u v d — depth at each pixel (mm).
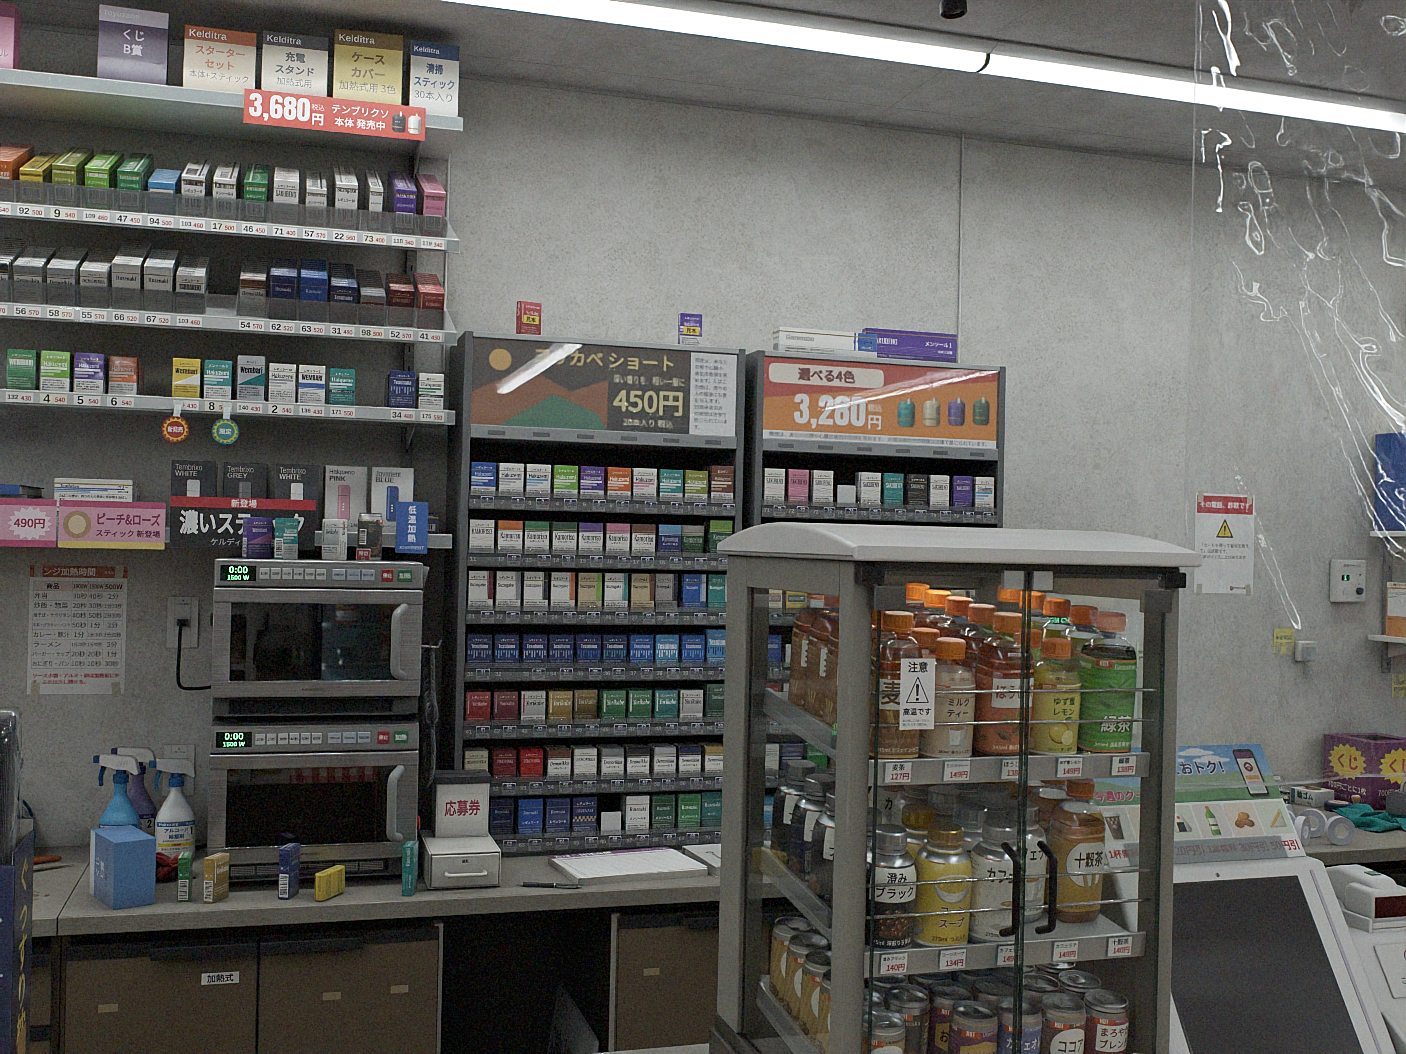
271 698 2855
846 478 3737
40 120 3172
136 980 2662
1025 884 1539
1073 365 3960
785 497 3388
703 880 3005
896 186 3801
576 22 3097
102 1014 2643
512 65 3388
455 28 3149
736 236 3665
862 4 2955
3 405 3038
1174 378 4059
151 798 3234
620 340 3571
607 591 3254
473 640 3162
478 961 3442
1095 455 3979
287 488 3056
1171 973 1649
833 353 3516
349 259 3373
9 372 2870
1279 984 1679
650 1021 2961
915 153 3818
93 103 3026
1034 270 3925
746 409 3436
